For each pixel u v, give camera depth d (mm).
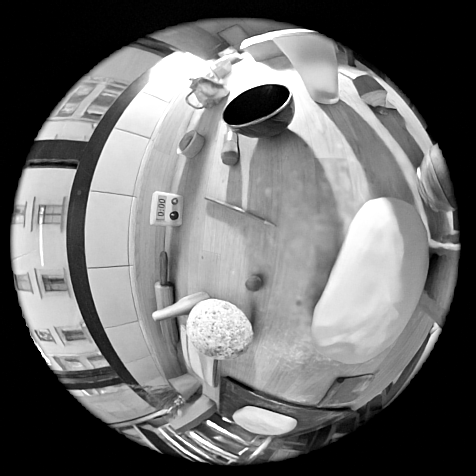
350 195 113
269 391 155
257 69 161
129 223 289
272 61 120
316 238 142
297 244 157
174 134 308
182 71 195
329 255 132
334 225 128
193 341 141
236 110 156
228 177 222
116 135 176
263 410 138
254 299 191
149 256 325
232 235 216
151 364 308
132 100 147
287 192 163
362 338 59
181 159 331
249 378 188
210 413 233
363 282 73
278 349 161
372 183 90
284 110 97
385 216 62
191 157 293
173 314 180
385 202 65
